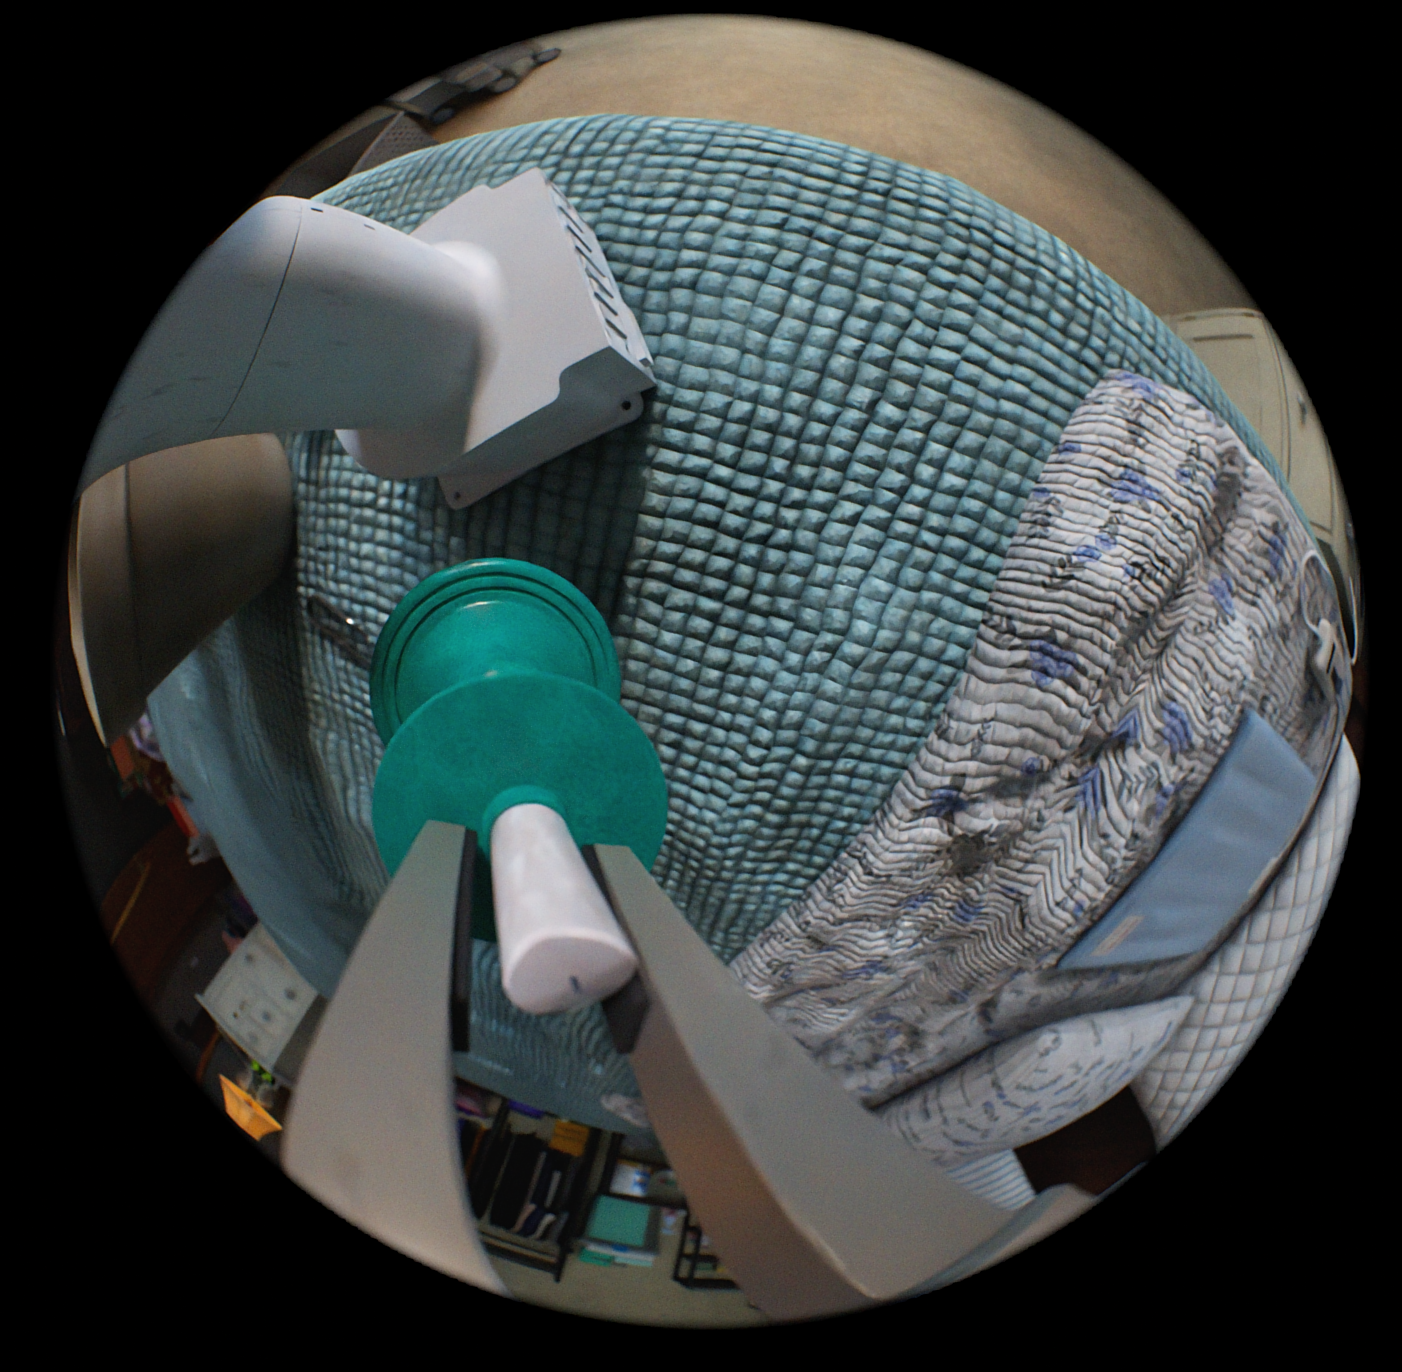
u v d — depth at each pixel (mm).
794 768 271
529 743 65
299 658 305
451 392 139
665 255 174
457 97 353
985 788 236
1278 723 187
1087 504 171
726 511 227
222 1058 821
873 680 251
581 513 237
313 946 641
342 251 57
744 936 358
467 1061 752
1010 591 209
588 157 143
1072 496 175
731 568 239
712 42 294
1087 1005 358
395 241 75
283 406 77
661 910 54
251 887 611
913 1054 421
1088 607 173
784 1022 380
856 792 285
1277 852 220
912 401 191
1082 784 233
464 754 61
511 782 64
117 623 90
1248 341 205
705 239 167
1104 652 178
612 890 57
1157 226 307
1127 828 204
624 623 259
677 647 261
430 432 151
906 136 434
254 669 326
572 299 127
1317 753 178
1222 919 267
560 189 155
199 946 1557
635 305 188
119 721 106
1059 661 191
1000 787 237
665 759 291
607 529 238
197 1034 1031
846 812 292
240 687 340
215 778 446
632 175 151
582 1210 1469
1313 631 136
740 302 181
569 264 121
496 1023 557
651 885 60
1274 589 153
